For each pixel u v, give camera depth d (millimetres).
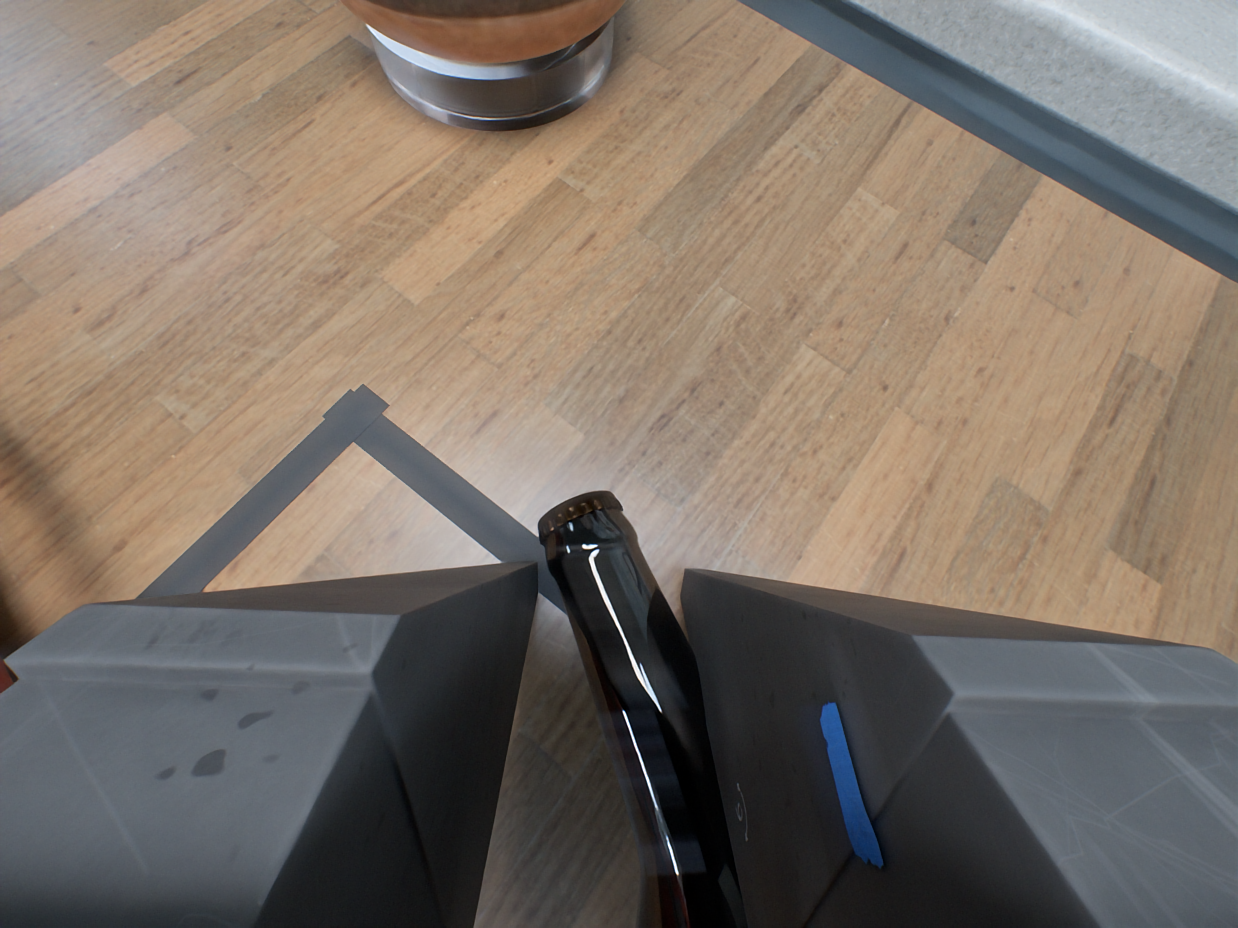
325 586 51
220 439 139
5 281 150
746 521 140
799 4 262
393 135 176
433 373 149
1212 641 137
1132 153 212
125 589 126
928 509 144
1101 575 141
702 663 99
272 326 151
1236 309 173
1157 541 145
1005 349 163
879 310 165
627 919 111
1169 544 145
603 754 121
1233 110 186
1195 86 188
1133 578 141
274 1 194
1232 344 168
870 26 250
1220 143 194
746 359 156
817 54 202
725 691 82
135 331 148
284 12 192
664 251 167
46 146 167
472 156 175
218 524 132
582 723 122
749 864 67
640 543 137
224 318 151
